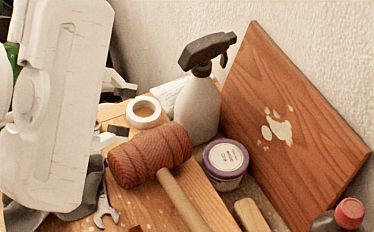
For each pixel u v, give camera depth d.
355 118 0.796
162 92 1.048
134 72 1.698
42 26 0.494
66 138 0.523
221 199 0.976
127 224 0.884
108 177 0.937
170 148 0.905
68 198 0.531
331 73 0.806
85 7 0.517
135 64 1.664
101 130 0.999
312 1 0.788
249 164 1.006
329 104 0.834
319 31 0.797
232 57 1.070
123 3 1.569
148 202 0.911
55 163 0.519
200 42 0.885
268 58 0.919
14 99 0.532
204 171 1.011
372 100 0.749
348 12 0.728
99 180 0.900
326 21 0.775
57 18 0.501
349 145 0.802
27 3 0.498
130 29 1.592
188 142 0.918
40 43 0.495
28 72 0.515
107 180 0.933
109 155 0.894
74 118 0.525
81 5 0.514
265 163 0.968
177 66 1.354
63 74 0.515
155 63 1.494
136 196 0.917
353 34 0.733
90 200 0.886
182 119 0.980
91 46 0.526
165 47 1.383
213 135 1.050
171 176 0.898
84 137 0.534
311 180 0.879
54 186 0.521
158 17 1.354
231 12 1.019
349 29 0.737
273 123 0.933
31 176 0.505
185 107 0.962
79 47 0.519
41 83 0.492
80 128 0.530
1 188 0.518
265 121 0.950
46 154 0.515
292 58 0.884
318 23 0.793
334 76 0.802
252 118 0.978
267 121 0.946
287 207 0.937
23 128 0.509
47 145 0.514
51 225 0.876
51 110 0.512
